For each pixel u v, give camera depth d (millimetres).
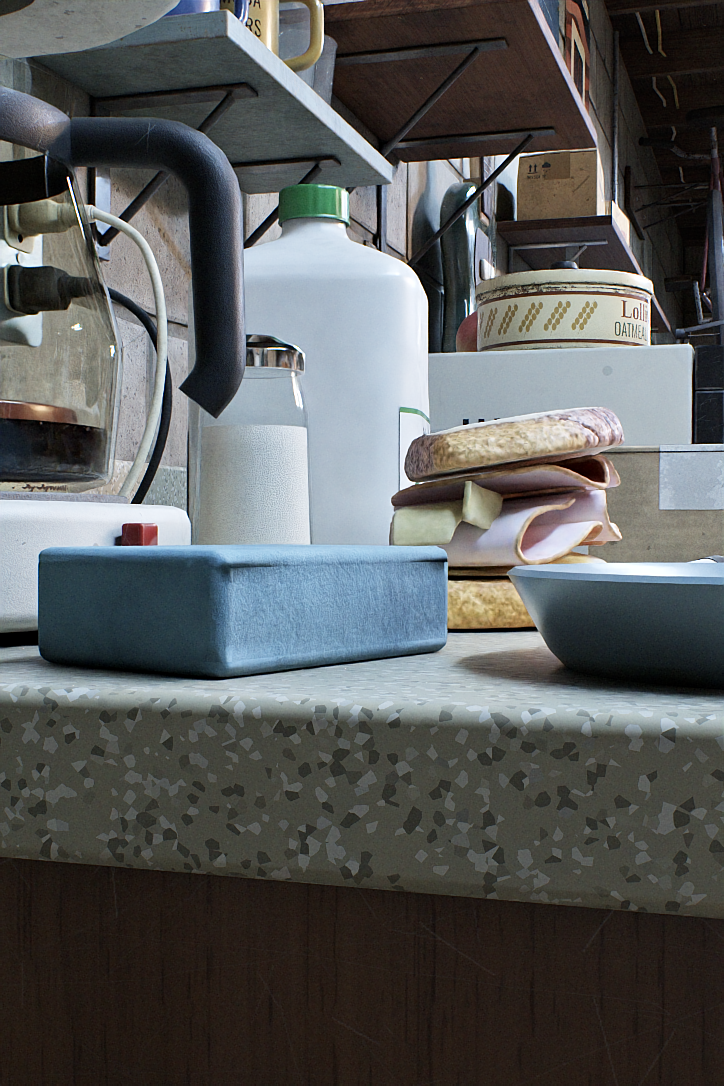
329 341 815
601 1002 250
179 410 1180
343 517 816
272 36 1051
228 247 433
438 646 351
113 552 304
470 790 245
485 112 1630
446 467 428
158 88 997
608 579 274
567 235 2496
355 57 1430
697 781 233
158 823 264
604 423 443
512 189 2641
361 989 264
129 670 306
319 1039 267
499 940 256
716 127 4409
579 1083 252
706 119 4295
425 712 248
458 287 1938
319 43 1067
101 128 430
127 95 1011
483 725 244
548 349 1315
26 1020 287
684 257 7324
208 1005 274
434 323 2050
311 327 816
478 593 421
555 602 292
